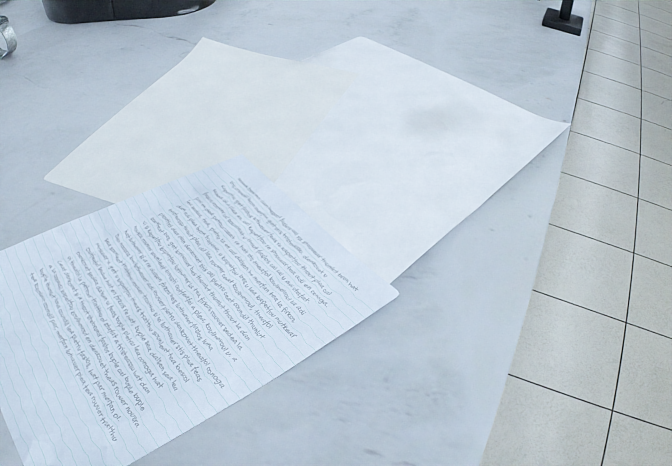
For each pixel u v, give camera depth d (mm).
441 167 532
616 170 1990
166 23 757
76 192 494
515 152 551
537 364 1390
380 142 557
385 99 616
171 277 426
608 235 1738
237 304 410
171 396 354
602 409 1293
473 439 340
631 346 1429
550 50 736
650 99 2412
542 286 1577
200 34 729
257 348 384
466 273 440
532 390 1336
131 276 425
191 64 666
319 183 510
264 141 552
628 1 3416
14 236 452
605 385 1343
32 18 797
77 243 444
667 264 1652
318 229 467
